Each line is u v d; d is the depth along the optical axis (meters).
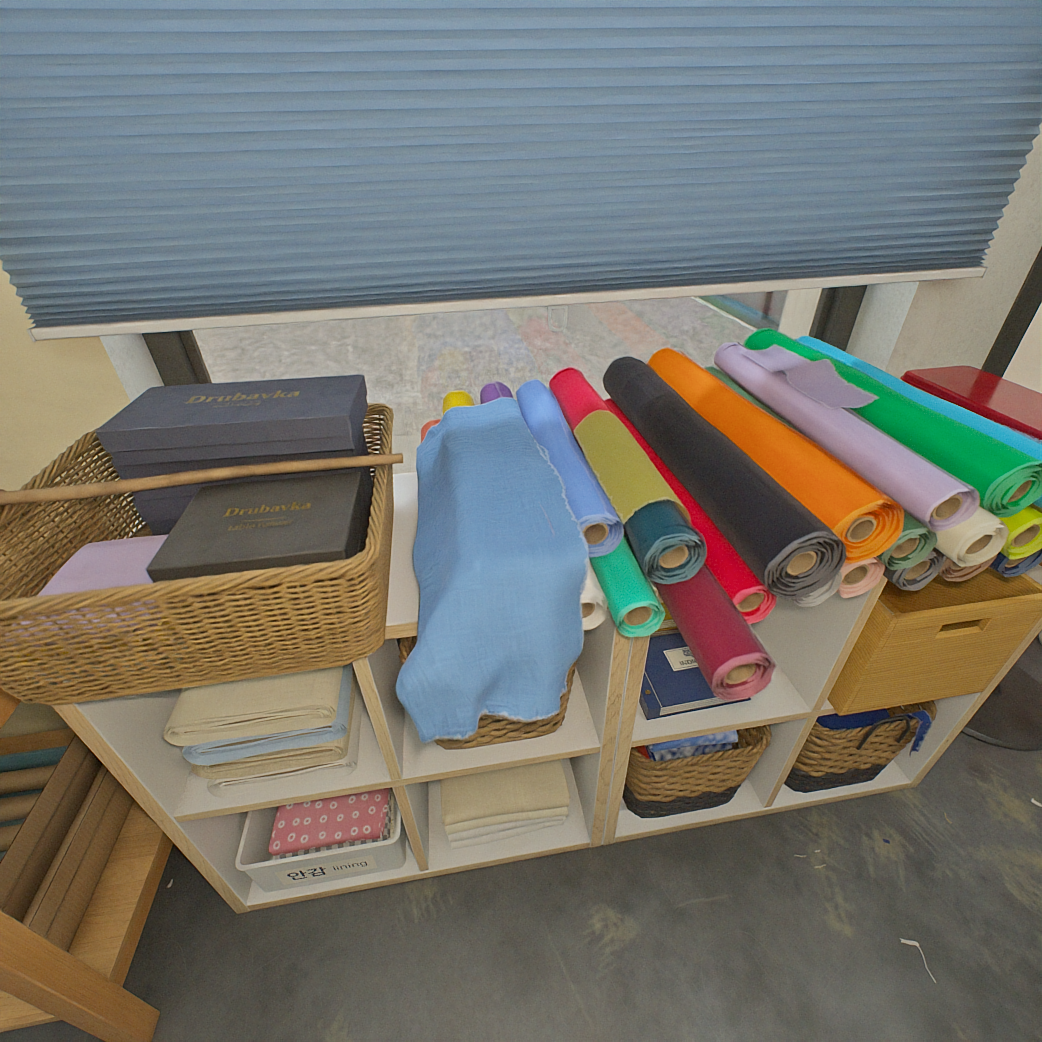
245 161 0.675
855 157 0.786
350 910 1.072
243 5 0.599
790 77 0.716
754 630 1.135
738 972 0.977
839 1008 0.933
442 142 0.700
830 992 0.951
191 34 0.606
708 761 1.022
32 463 0.884
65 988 0.755
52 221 0.680
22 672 0.546
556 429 0.858
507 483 0.726
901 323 0.993
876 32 0.702
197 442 0.624
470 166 0.717
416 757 0.918
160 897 1.100
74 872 0.898
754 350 1.008
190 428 0.614
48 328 0.739
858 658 0.898
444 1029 0.924
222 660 0.620
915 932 1.019
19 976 0.690
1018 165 0.827
